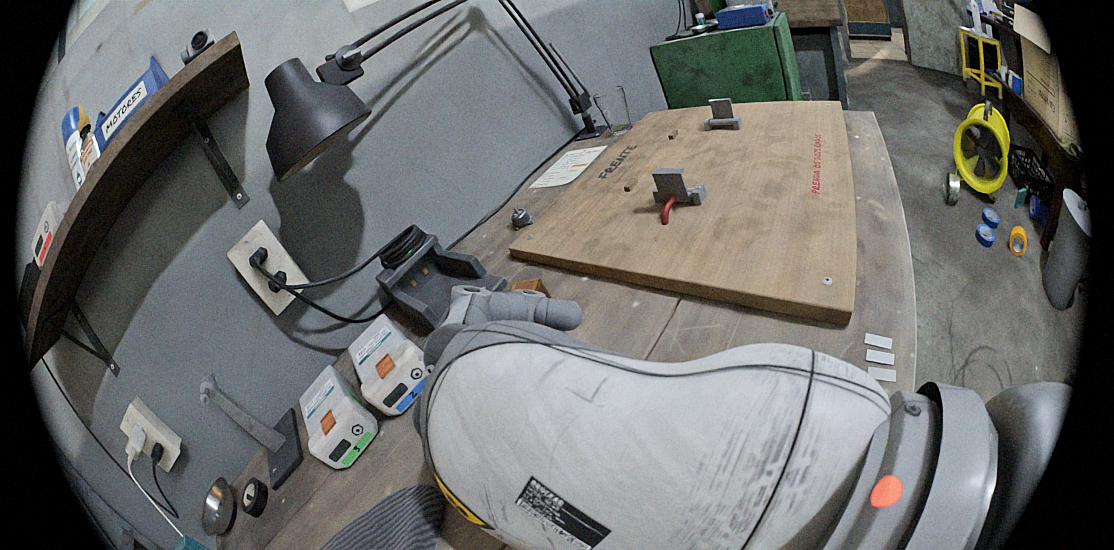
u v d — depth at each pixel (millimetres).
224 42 187
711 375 51
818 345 186
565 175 618
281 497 250
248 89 314
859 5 2547
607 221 400
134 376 184
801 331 202
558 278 385
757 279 238
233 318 339
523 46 654
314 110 264
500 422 60
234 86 273
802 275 217
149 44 148
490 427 61
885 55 2220
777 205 288
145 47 143
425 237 454
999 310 366
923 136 1139
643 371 59
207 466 265
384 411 291
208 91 222
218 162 282
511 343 69
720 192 347
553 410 56
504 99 643
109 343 148
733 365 51
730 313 248
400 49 476
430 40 510
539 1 662
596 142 699
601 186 480
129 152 133
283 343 401
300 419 367
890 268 186
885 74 1894
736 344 224
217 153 298
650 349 261
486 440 61
